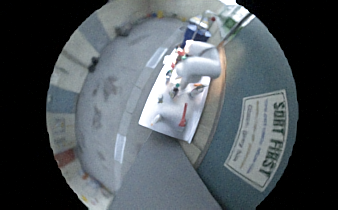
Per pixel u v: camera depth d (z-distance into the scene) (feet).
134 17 3.663
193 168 1.502
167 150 2.198
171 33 5.717
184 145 2.770
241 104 1.022
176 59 2.362
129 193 0.383
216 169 0.986
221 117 1.552
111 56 4.688
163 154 1.839
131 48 5.046
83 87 3.998
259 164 0.268
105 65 4.597
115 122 4.784
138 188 0.531
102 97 4.605
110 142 4.611
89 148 3.973
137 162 1.082
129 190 0.429
